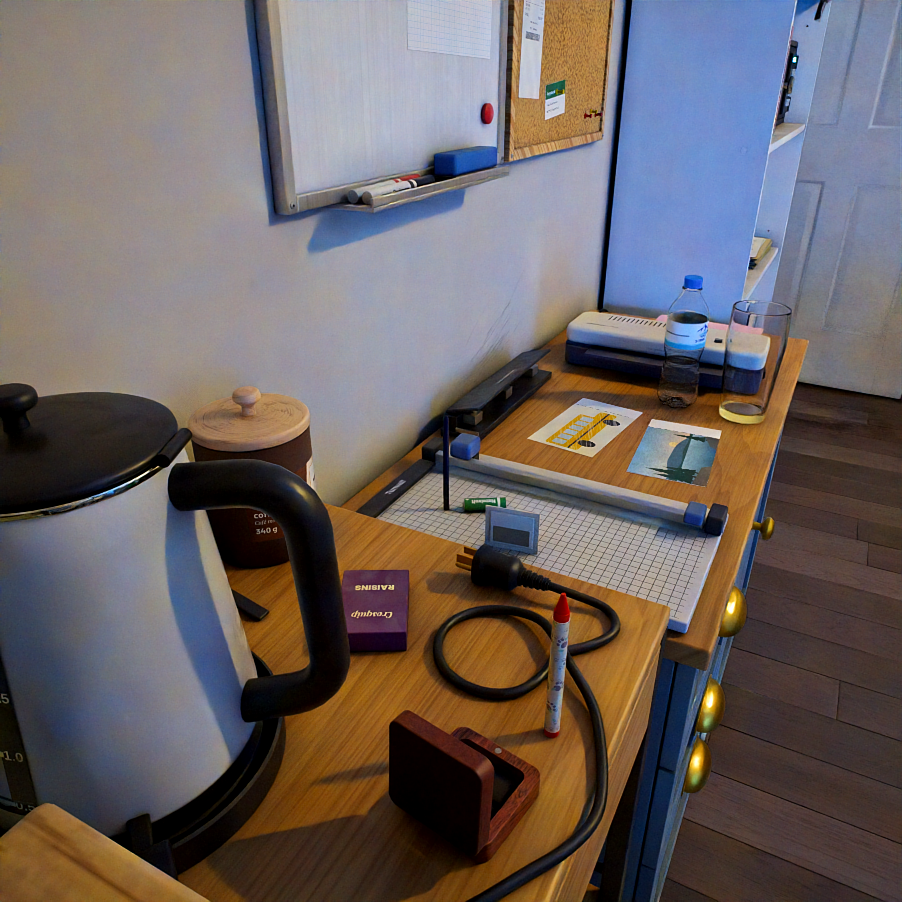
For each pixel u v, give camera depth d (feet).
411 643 1.784
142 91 1.843
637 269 5.470
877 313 9.722
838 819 4.434
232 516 1.976
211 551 1.285
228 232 2.197
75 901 0.244
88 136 1.743
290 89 2.242
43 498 1.006
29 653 1.074
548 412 3.785
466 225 3.528
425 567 2.057
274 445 1.905
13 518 1.001
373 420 3.158
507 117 3.584
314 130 2.377
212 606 1.269
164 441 1.151
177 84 1.929
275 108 2.191
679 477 3.179
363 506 2.832
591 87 4.500
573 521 2.774
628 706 1.611
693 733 3.166
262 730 1.491
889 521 7.361
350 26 2.423
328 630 1.264
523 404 3.875
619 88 5.094
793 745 4.919
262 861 1.293
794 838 4.324
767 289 7.505
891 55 8.619
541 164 4.173
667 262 5.348
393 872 1.276
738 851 4.252
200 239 2.108
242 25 2.077
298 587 1.232
